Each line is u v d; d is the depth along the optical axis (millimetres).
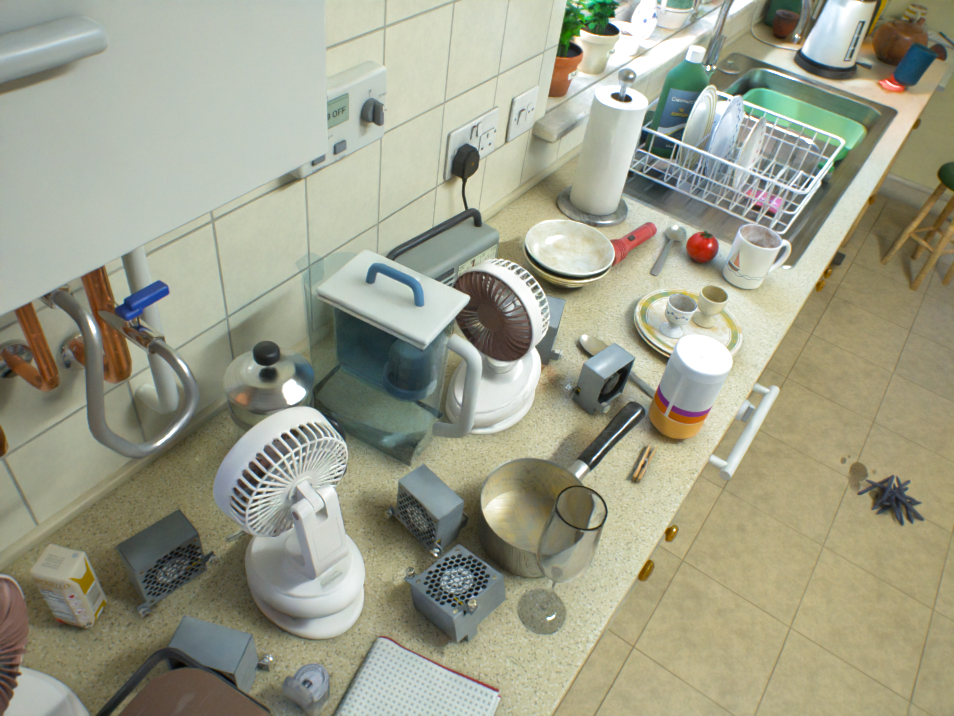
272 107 451
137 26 354
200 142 418
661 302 1303
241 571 870
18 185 343
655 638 1848
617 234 1470
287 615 829
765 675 1814
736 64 2179
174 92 389
